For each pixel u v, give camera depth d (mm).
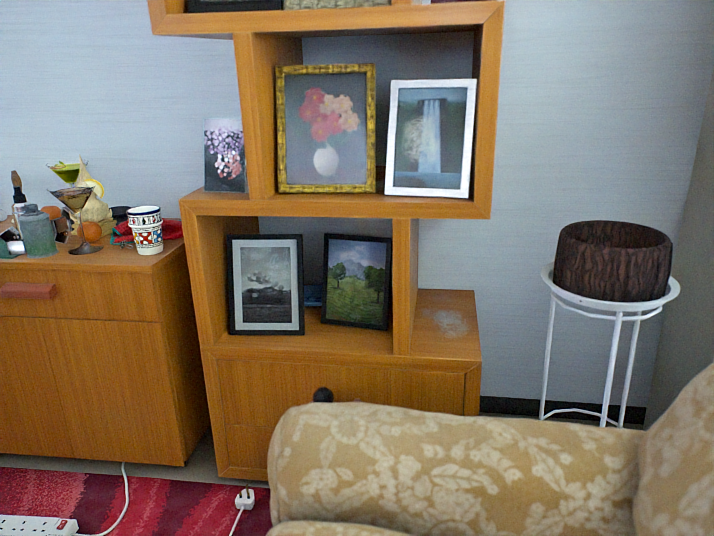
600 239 1402
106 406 1551
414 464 978
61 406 1576
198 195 1324
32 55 1678
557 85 1484
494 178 1596
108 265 1375
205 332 1415
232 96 1628
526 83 1494
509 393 1842
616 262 1189
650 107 1470
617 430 1048
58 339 1492
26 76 1704
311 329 1499
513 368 1807
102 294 1419
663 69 1434
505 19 1447
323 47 1540
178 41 1596
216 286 1434
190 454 1627
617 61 1443
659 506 828
